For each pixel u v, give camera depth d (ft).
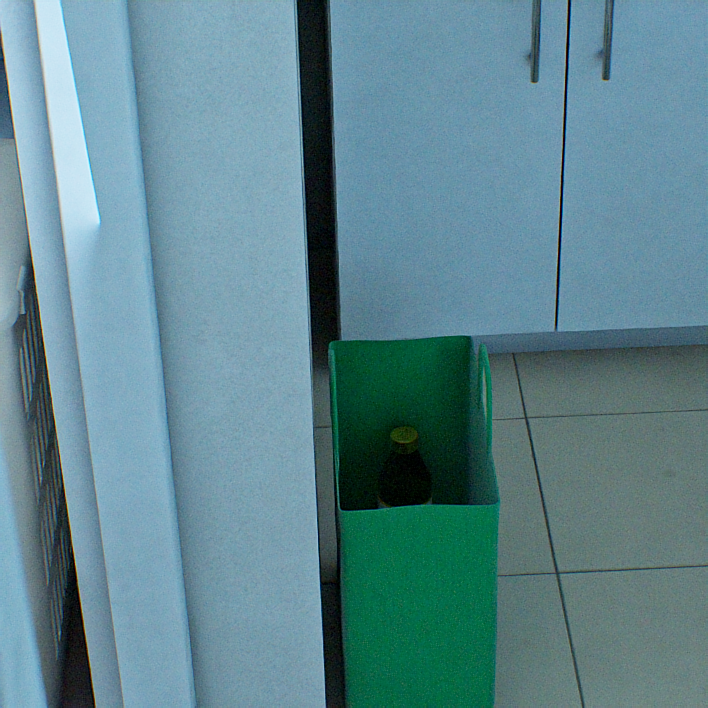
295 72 5.316
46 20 4.980
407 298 8.700
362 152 8.265
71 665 7.393
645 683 7.240
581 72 8.093
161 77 5.306
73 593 7.656
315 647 6.545
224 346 5.825
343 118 8.167
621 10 7.938
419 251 8.561
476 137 8.248
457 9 7.904
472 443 7.421
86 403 5.682
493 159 8.313
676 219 8.526
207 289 5.707
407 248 8.550
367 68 8.039
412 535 6.470
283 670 6.600
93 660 6.535
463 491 7.683
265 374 5.891
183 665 6.298
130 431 5.746
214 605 6.417
